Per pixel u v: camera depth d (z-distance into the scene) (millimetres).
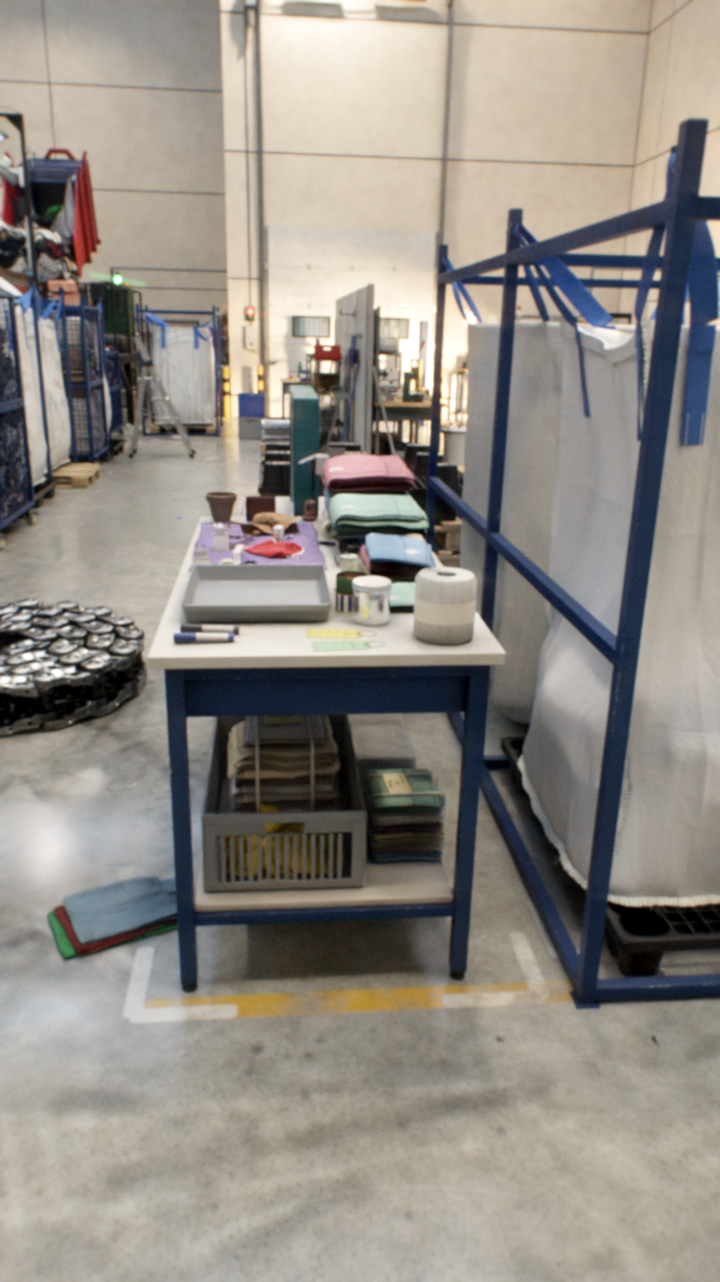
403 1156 1825
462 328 16754
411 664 1991
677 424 2063
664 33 14873
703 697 2273
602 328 2794
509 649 3537
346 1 14926
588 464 2829
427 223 16121
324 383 11167
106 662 3813
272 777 2470
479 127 15699
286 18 14928
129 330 14450
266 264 16002
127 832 2968
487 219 16187
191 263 20836
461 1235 1669
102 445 10955
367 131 15566
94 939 2404
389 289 16328
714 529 2216
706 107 13463
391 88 15388
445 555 4873
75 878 2716
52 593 5595
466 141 15751
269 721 2579
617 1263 1626
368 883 2303
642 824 2357
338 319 12342
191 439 13489
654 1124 1912
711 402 2076
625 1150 1849
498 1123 1905
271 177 15664
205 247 20753
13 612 4472
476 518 3359
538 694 2932
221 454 11950
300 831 2385
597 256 2867
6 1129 1869
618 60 15558
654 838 2348
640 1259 1634
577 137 15887
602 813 2067
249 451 12303
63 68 19388
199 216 20535
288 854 2247
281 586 2471
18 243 13110
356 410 9840
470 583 2011
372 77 15311
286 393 12525
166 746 3582
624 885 2384
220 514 3271
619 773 2036
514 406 3210
